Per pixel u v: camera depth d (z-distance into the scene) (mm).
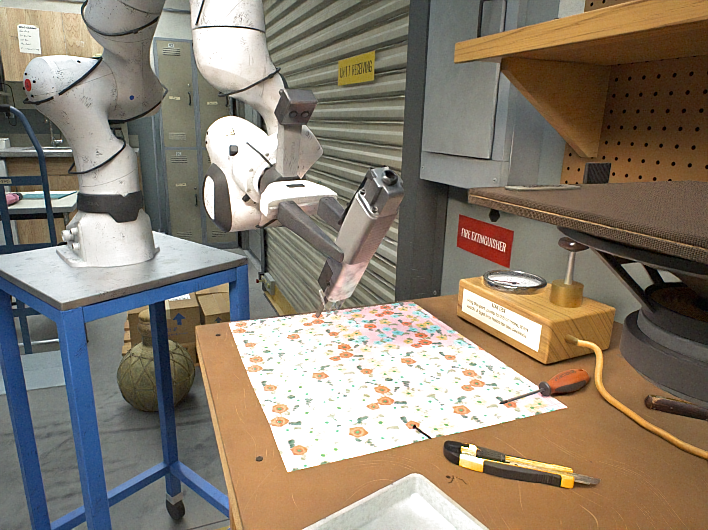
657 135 766
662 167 763
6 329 1048
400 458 493
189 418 2029
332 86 2017
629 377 664
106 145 929
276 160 685
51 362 2388
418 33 1303
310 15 2188
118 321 2971
